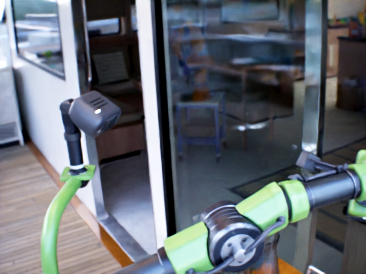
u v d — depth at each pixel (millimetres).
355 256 1269
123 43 5491
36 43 4928
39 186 3528
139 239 2705
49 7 4879
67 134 767
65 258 2519
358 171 475
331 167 572
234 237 440
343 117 4952
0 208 3161
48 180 3640
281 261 1025
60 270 2401
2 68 4203
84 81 2659
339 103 5326
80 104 711
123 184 3506
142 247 2612
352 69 5267
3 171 3871
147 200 3218
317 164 599
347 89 5165
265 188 473
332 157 3802
